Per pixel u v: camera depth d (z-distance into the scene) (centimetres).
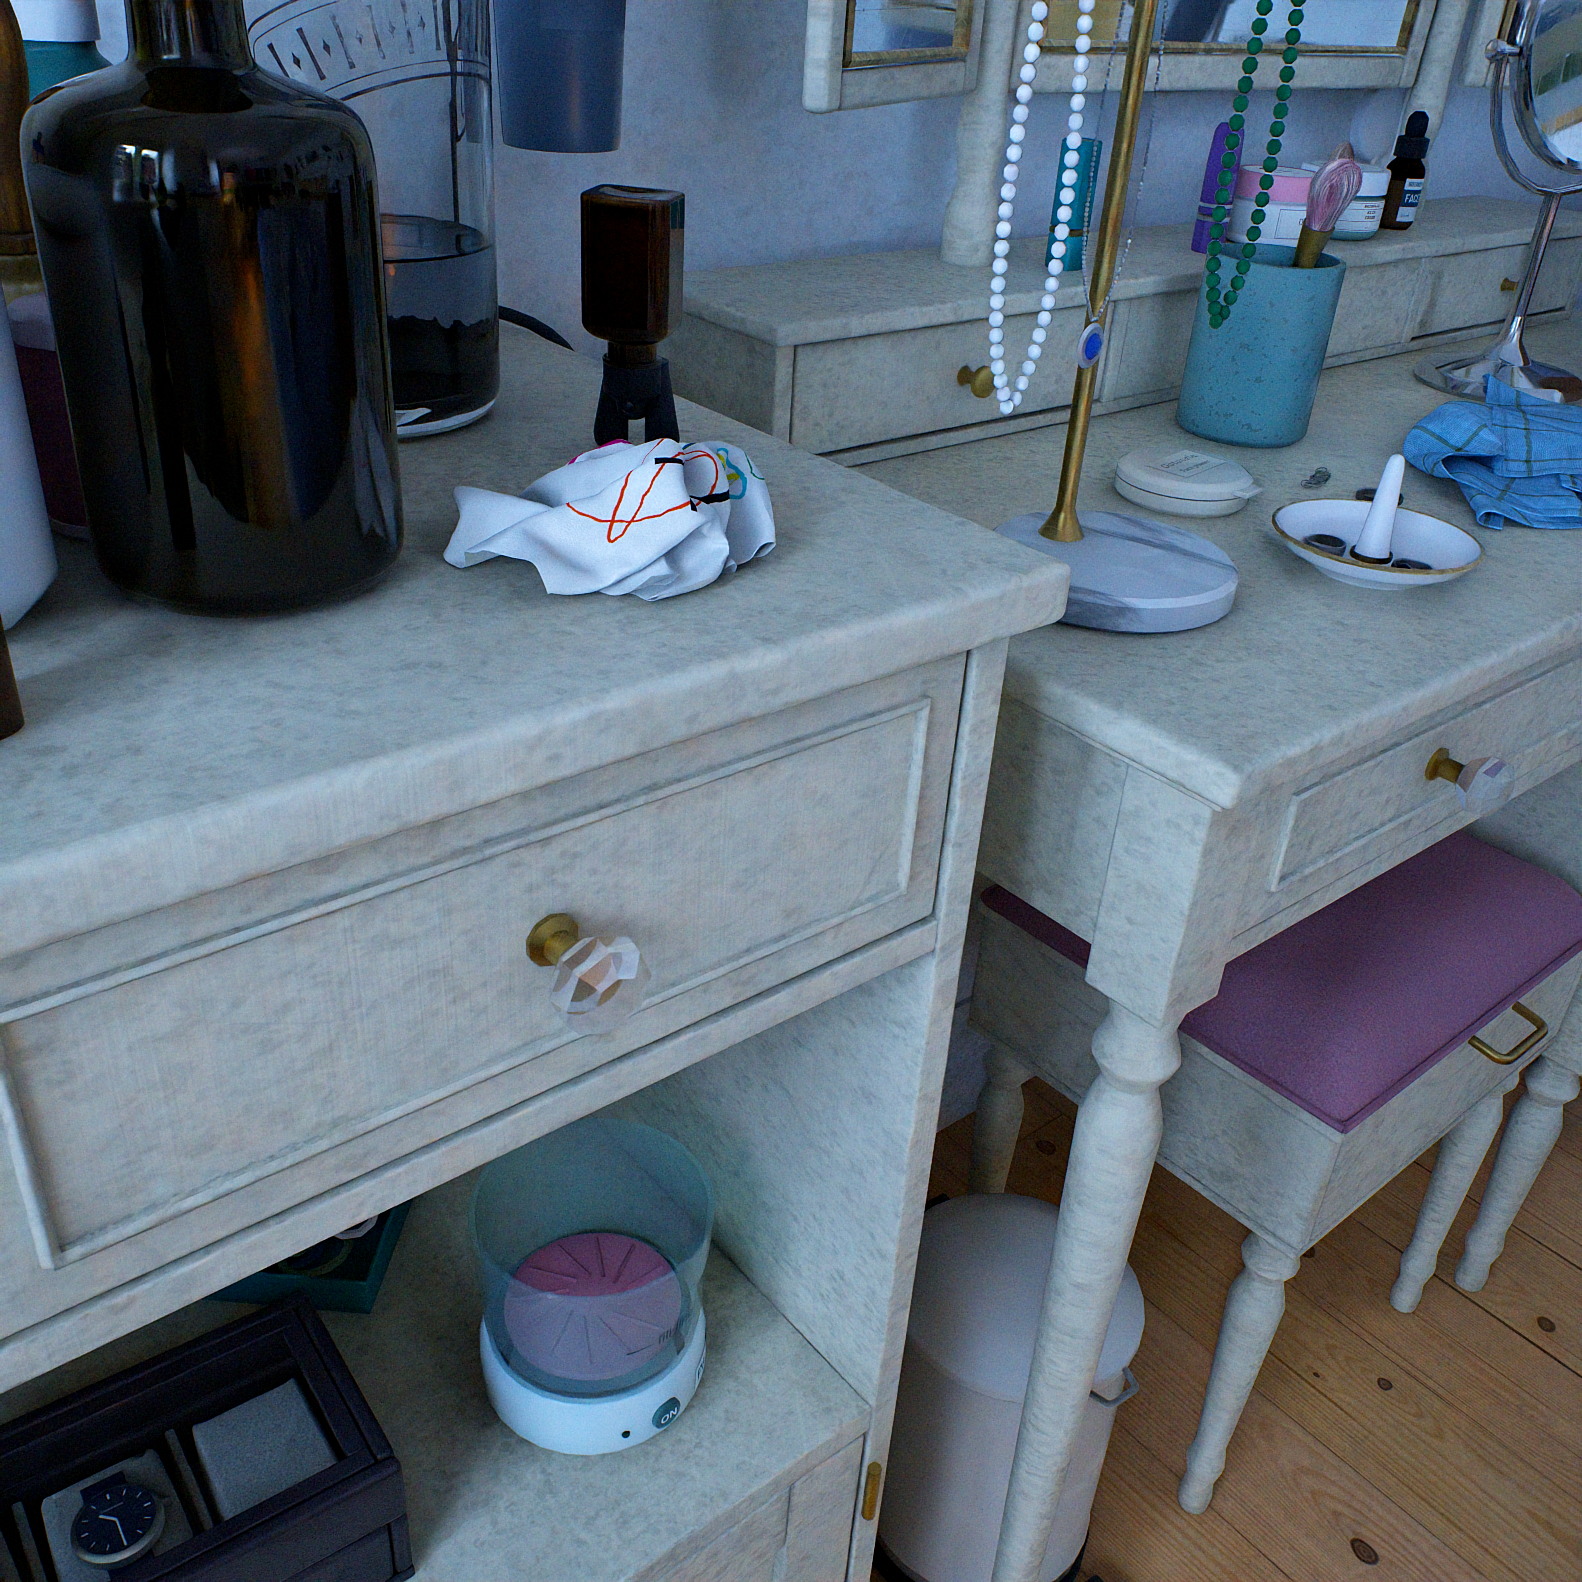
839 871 49.8
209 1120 37.5
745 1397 68.7
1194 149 110.1
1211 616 64.2
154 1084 35.9
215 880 32.8
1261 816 59.9
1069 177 55.9
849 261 87.7
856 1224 65.3
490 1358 65.5
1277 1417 119.0
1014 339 85.1
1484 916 101.7
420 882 38.5
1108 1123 67.0
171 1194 37.7
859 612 43.6
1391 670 61.9
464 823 38.6
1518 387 101.1
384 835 35.3
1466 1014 96.5
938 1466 96.6
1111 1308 73.7
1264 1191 94.1
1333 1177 91.6
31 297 43.1
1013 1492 81.9
